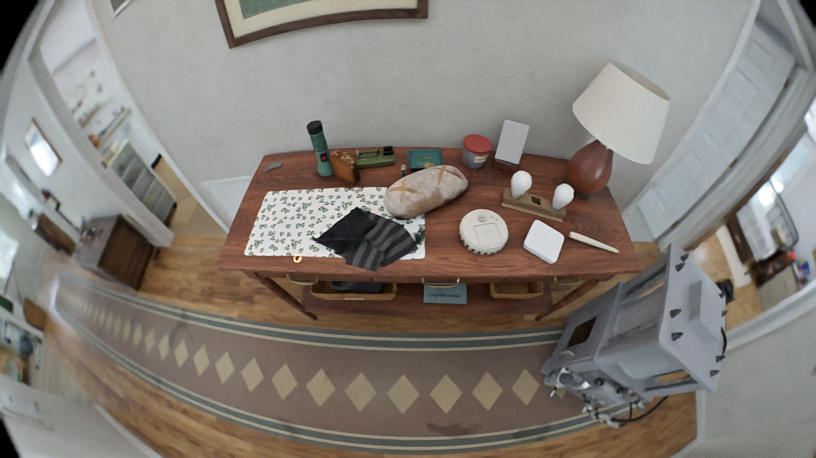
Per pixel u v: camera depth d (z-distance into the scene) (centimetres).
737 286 140.9
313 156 87.7
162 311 128.6
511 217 75.1
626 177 97.4
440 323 137.8
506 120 74.1
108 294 126.6
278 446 98.4
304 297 122.5
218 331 127.5
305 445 100.8
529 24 50.0
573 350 102.8
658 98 37.6
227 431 97.4
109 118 137.5
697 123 59.5
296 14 45.9
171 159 82.1
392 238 68.4
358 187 78.6
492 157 88.4
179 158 84.3
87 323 105.8
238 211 75.1
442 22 52.5
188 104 62.9
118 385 89.9
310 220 73.2
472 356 128.4
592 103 51.9
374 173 83.0
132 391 92.1
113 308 121.2
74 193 78.7
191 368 112.6
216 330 127.6
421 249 69.0
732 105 63.6
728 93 63.3
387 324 137.0
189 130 73.1
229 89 63.0
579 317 121.3
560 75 62.5
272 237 70.1
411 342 132.1
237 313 134.9
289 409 109.9
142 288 135.6
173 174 203.2
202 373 112.4
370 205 76.1
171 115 64.2
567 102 70.6
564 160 90.4
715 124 84.5
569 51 54.7
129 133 154.5
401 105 76.9
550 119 77.8
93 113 106.1
